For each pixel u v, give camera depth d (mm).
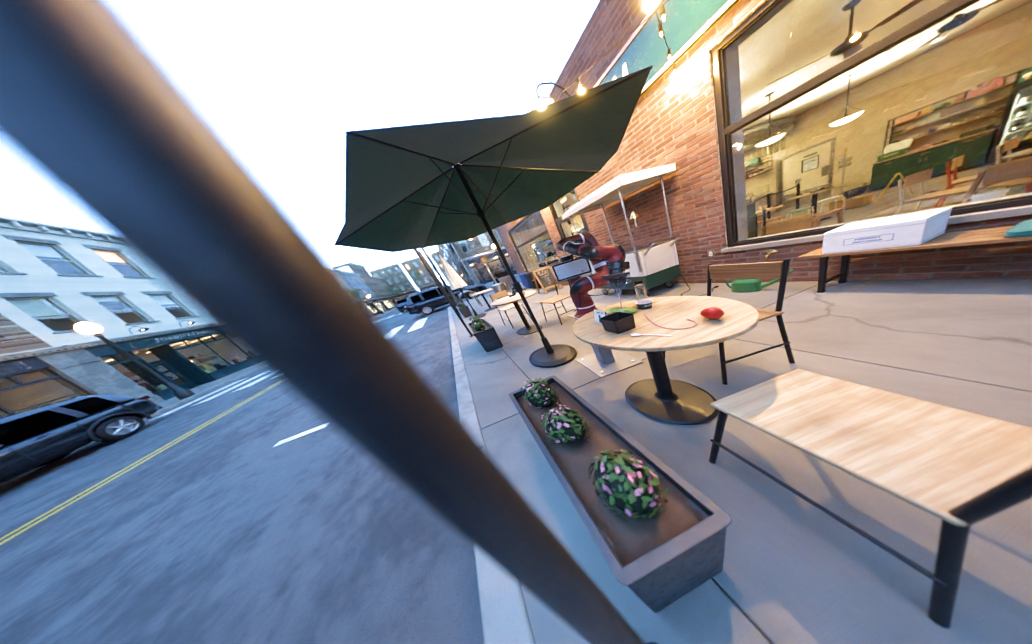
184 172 71
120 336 9058
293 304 86
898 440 482
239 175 84
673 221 2758
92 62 62
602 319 964
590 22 2364
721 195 2227
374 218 1504
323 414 101
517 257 8152
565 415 780
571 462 734
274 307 84
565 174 1746
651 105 2308
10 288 7583
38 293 8026
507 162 1491
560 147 1269
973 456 425
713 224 2416
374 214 1375
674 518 520
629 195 3068
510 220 2551
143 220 67
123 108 64
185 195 71
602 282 1369
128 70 67
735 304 865
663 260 2798
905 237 1353
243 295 79
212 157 78
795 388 674
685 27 1807
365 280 43875
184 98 80
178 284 76
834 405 592
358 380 100
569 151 1307
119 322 9479
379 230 1647
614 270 1099
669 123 2264
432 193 1639
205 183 74
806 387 666
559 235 5069
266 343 85
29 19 56
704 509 508
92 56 62
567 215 3306
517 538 161
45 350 7393
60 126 59
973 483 393
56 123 59
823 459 494
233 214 78
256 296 81
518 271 8937
